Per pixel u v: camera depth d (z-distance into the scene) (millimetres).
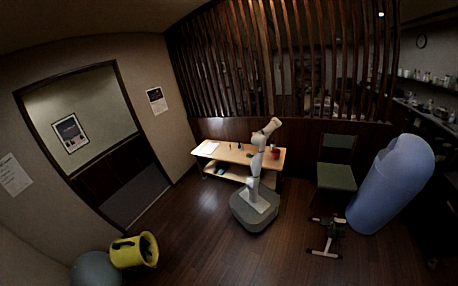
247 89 1399
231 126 1782
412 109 938
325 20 1536
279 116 1387
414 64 880
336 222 724
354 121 934
